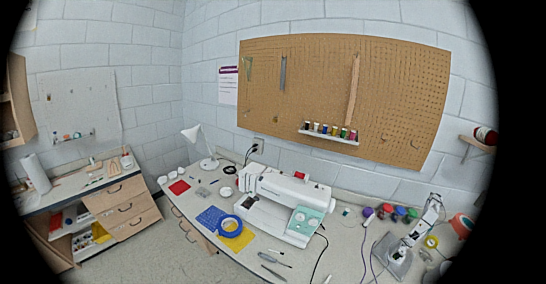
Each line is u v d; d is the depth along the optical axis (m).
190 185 0.747
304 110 0.672
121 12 0.634
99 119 0.704
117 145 0.876
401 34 0.317
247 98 0.864
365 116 0.495
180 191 0.681
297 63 0.635
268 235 0.462
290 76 0.674
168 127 1.335
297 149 0.773
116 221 0.585
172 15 1.029
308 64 0.604
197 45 1.093
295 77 0.660
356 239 0.362
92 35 0.517
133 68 0.895
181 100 1.418
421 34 0.252
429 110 0.291
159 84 1.156
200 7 0.983
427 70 0.267
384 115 0.437
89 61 0.562
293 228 0.408
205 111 1.200
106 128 0.762
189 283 0.499
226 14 0.840
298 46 0.608
